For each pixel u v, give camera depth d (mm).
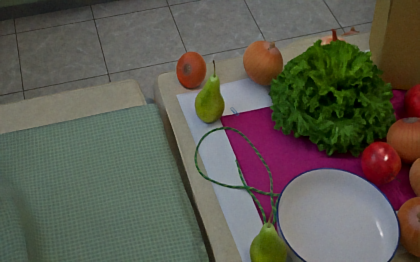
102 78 2708
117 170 1403
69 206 1344
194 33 2895
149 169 1404
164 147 1448
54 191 1370
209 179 1408
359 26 2911
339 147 1433
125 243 1282
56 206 1344
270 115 1538
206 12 2994
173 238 1288
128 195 1358
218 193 1389
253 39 2863
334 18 2952
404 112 1540
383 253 1272
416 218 1249
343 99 1427
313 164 1437
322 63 1488
